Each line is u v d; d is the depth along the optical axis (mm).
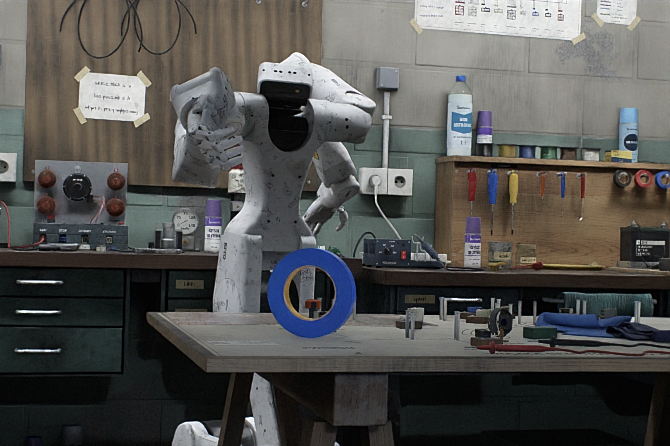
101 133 3754
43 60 3711
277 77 2801
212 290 3347
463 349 1648
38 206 3599
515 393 4108
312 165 3917
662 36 4240
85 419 3760
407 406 4014
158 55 3796
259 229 2836
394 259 3572
